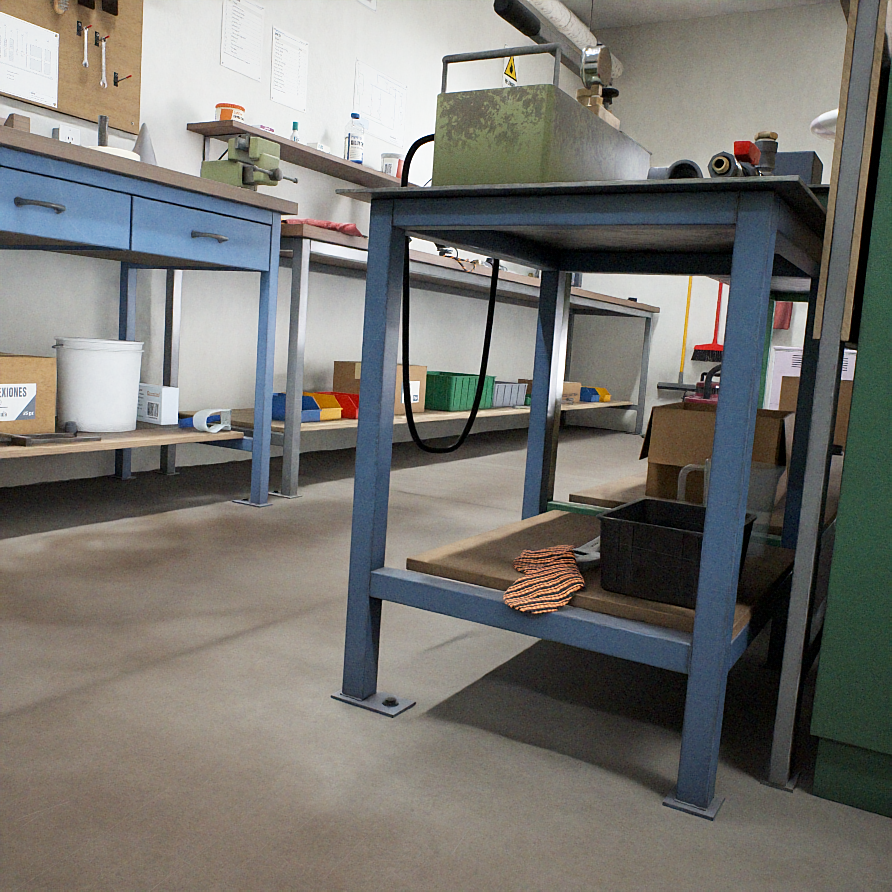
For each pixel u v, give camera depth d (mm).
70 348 2374
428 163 4449
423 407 3859
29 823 916
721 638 1008
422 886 858
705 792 1029
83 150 1951
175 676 1327
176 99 3033
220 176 2511
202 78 3121
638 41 5847
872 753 1055
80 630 1493
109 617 1568
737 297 975
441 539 2374
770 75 5450
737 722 1302
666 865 922
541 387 1732
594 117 1357
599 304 4962
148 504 2560
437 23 4370
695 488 1928
